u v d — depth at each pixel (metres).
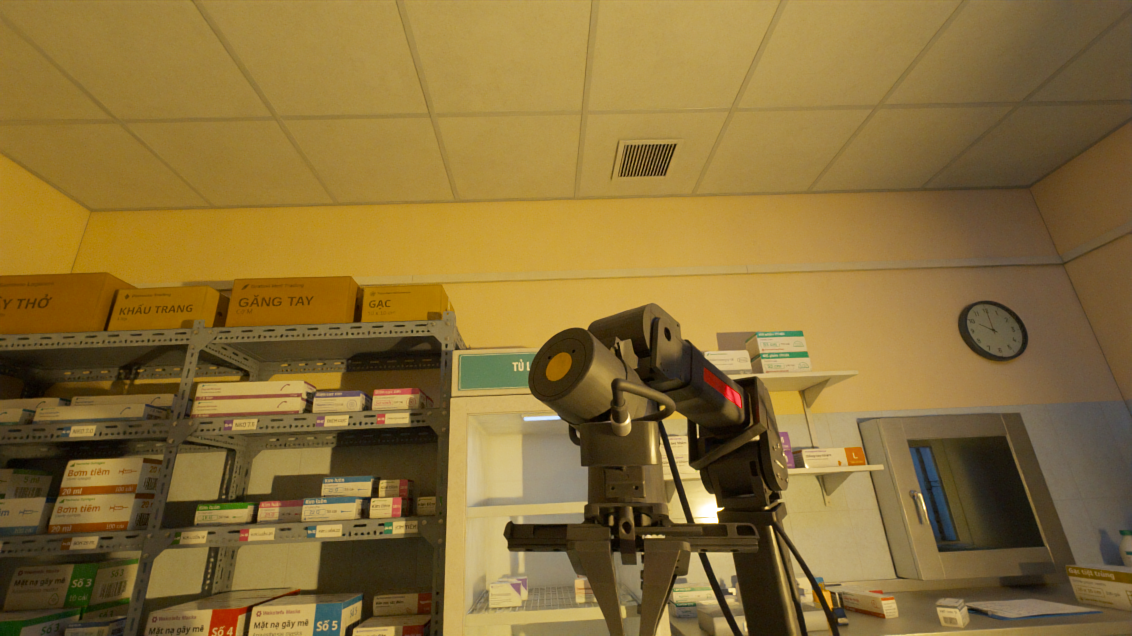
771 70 1.833
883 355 2.288
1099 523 2.049
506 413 1.520
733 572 1.954
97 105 1.845
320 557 1.939
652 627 0.301
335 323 1.788
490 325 2.296
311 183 2.330
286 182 2.315
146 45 1.623
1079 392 2.246
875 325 2.339
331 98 1.863
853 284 2.413
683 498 0.408
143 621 1.851
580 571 0.357
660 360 0.408
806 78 1.876
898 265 2.429
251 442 2.063
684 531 0.330
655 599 0.309
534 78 1.819
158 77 1.741
